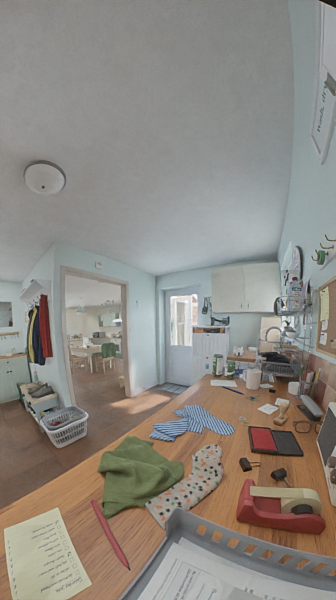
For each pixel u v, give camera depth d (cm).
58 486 24.8
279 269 170.6
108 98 23.6
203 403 64.5
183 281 284.0
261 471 27.8
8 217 86.0
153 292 316.1
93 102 24.3
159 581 10.5
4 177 49.3
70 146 45.1
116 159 60.1
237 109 26.5
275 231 125.5
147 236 161.4
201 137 45.4
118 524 18.9
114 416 220.1
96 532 17.1
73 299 483.6
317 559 7.0
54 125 30.5
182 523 17.6
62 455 135.0
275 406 56.0
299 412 48.8
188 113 32.4
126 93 22.4
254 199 88.6
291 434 37.5
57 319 166.9
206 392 75.9
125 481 26.5
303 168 37.9
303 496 14.8
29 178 54.3
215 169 67.1
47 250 160.6
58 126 31.7
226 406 60.5
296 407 52.7
